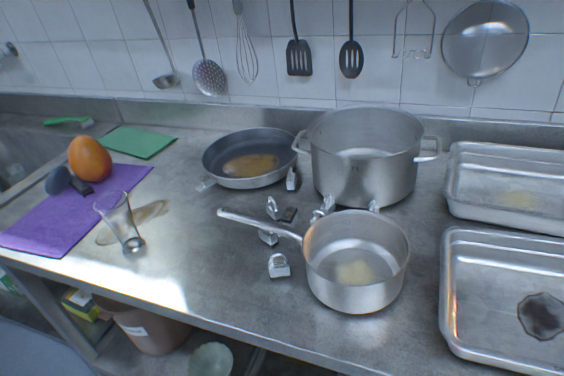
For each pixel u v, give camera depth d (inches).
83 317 60.79
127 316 46.00
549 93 33.48
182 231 34.36
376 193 32.08
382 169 30.59
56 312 46.54
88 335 59.08
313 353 23.53
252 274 29.24
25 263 33.50
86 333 59.38
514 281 25.83
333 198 34.07
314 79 41.27
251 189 38.37
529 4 30.07
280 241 31.81
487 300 24.90
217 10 40.47
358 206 33.18
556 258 25.45
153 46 46.58
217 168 42.05
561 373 18.36
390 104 39.79
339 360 22.91
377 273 27.57
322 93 41.97
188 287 28.94
